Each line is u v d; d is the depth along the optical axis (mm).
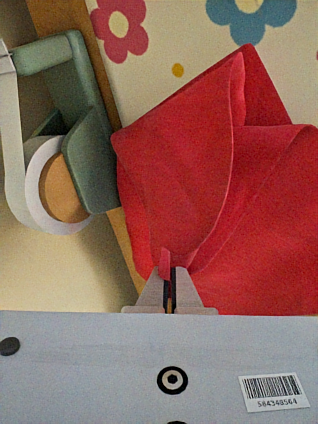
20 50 157
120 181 220
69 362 88
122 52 182
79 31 185
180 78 174
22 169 176
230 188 182
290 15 132
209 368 87
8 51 161
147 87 188
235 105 159
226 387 82
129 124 211
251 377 84
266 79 151
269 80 150
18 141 173
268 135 154
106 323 101
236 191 181
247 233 203
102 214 338
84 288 328
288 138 150
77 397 79
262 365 87
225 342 94
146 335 97
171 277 159
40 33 203
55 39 173
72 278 312
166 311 135
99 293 350
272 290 234
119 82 195
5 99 173
